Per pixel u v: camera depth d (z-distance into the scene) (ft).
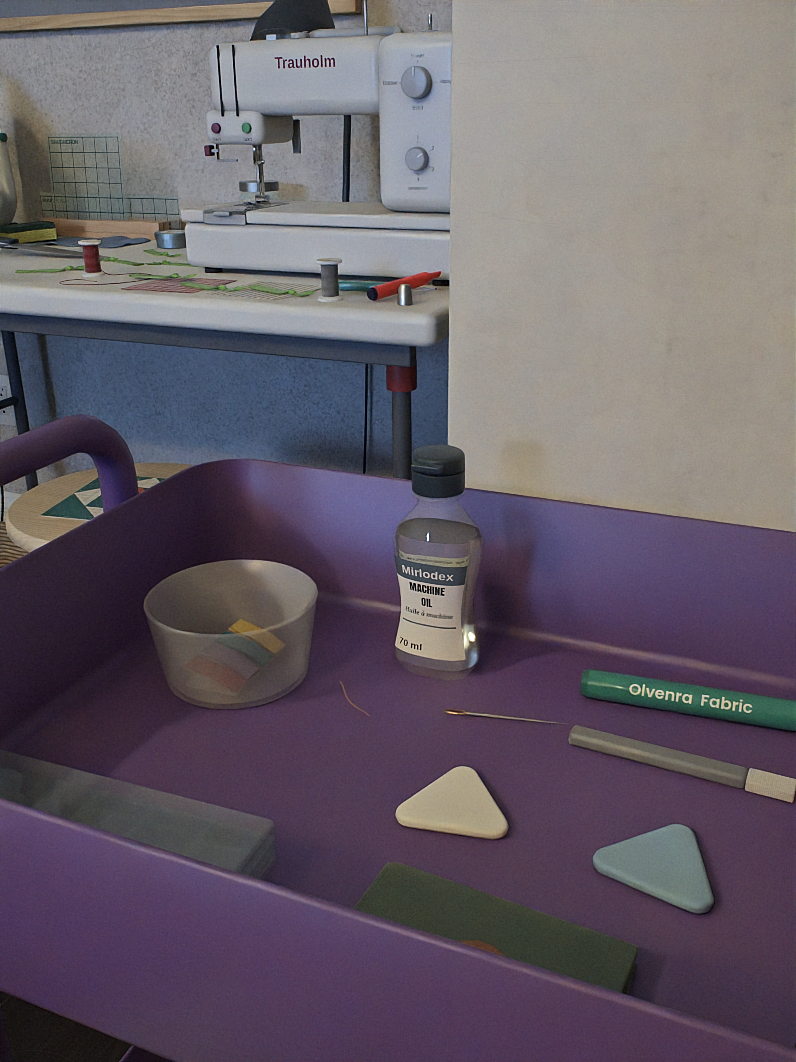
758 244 1.378
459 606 1.496
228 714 1.464
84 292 4.125
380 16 5.247
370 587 1.758
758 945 1.049
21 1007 3.755
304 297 3.906
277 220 4.251
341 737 1.407
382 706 1.479
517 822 1.235
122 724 1.444
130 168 6.179
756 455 1.483
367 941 0.763
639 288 1.463
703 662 1.554
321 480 1.717
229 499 1.789
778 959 1.032
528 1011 0.722
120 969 0.907
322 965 0.794
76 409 7.060
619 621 1.588
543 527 1.582
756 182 1.352
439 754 1.367
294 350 3.919
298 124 4.547
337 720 1.446
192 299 3.930
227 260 4.418
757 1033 0.950
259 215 4.276
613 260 1.464
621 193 1.426
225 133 4.344
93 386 6.923
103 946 0.905
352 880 1.145
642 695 1.445
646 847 1.167
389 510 1.684
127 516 1.582
